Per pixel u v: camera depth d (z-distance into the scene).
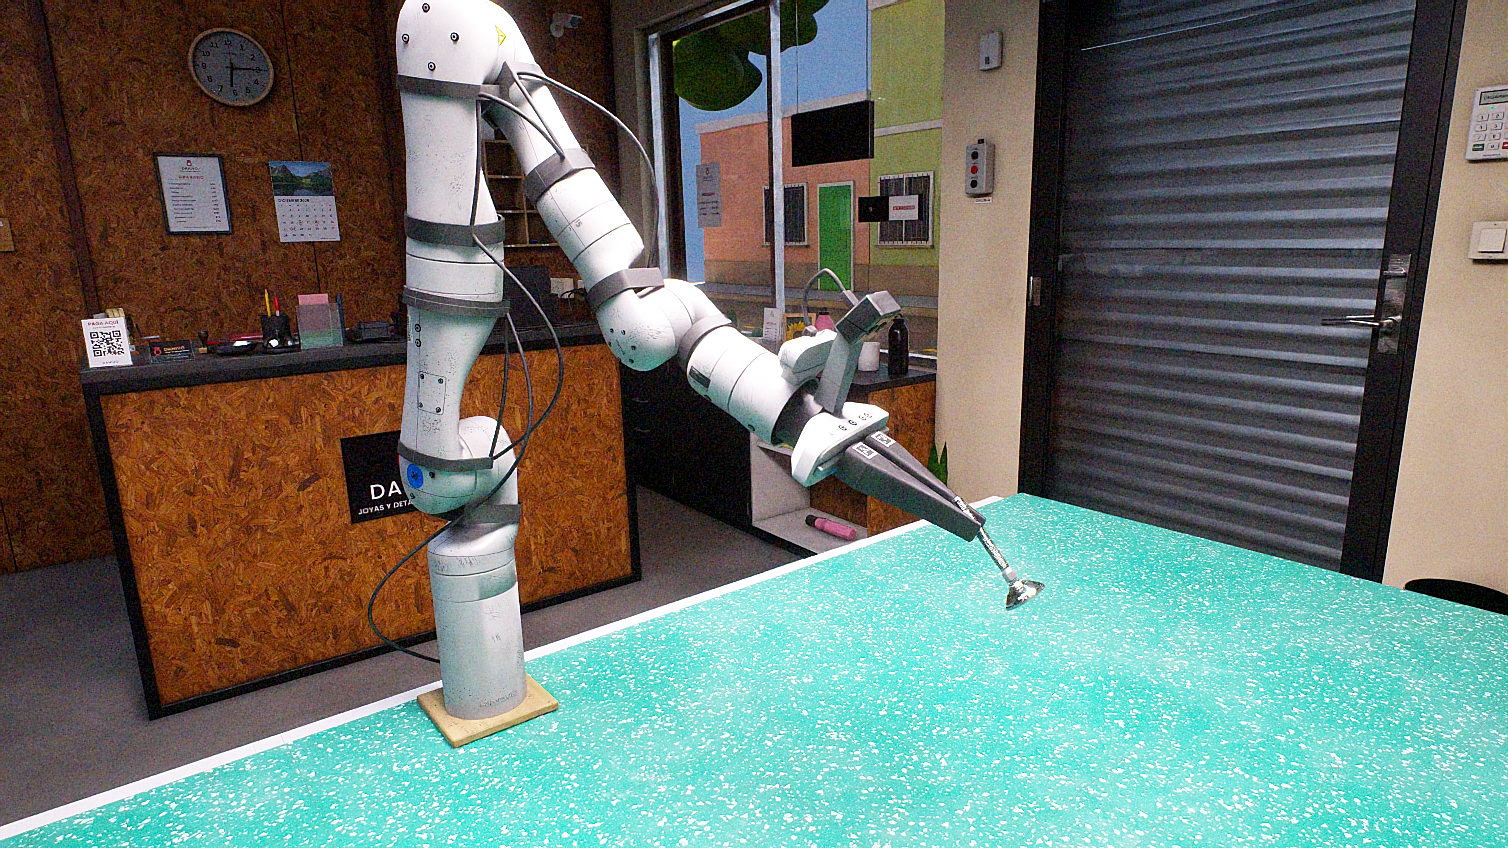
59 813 0.837
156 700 2.315
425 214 0.808
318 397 2.444
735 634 1.173
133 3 3.322
